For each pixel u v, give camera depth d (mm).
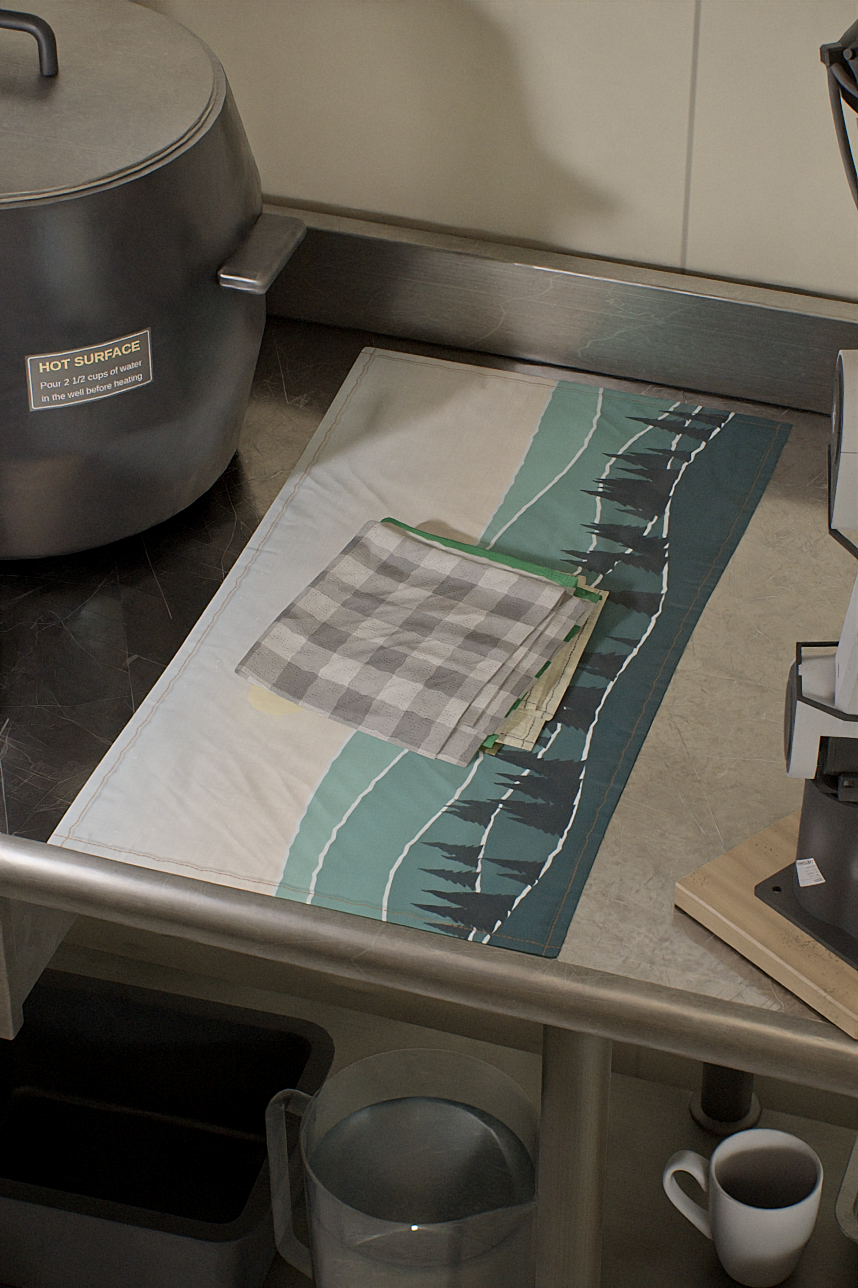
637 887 1800
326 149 2227
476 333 2233
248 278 1947
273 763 1887
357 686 1923
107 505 2001
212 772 1880
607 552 2052
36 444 1943
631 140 2142
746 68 2082
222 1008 2454
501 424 2170
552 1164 1906
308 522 2079
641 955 1756
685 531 2070
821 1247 2423
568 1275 1961
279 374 2222
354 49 2171
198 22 2200
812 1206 2336
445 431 2163
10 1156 2490
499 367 2228
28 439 1939
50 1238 2339
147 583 2030
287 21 2176
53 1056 2520
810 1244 2425
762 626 1991
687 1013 1726
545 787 1867
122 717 1923
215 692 1940
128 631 1990
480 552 2021
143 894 1808
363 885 1801
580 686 1942
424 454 2142
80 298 1895
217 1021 2447
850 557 2048
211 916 1797
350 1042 2599
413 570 2009
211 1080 2486
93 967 2670
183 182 1917
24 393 1919
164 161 1906
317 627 1959
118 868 1817
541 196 2192
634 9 2083
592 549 2055
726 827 1840
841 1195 2378
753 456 2138
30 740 1906
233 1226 2278
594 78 2124
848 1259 2413
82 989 2471
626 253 2197
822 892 1736
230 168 1963
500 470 2126
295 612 1962
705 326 2167
